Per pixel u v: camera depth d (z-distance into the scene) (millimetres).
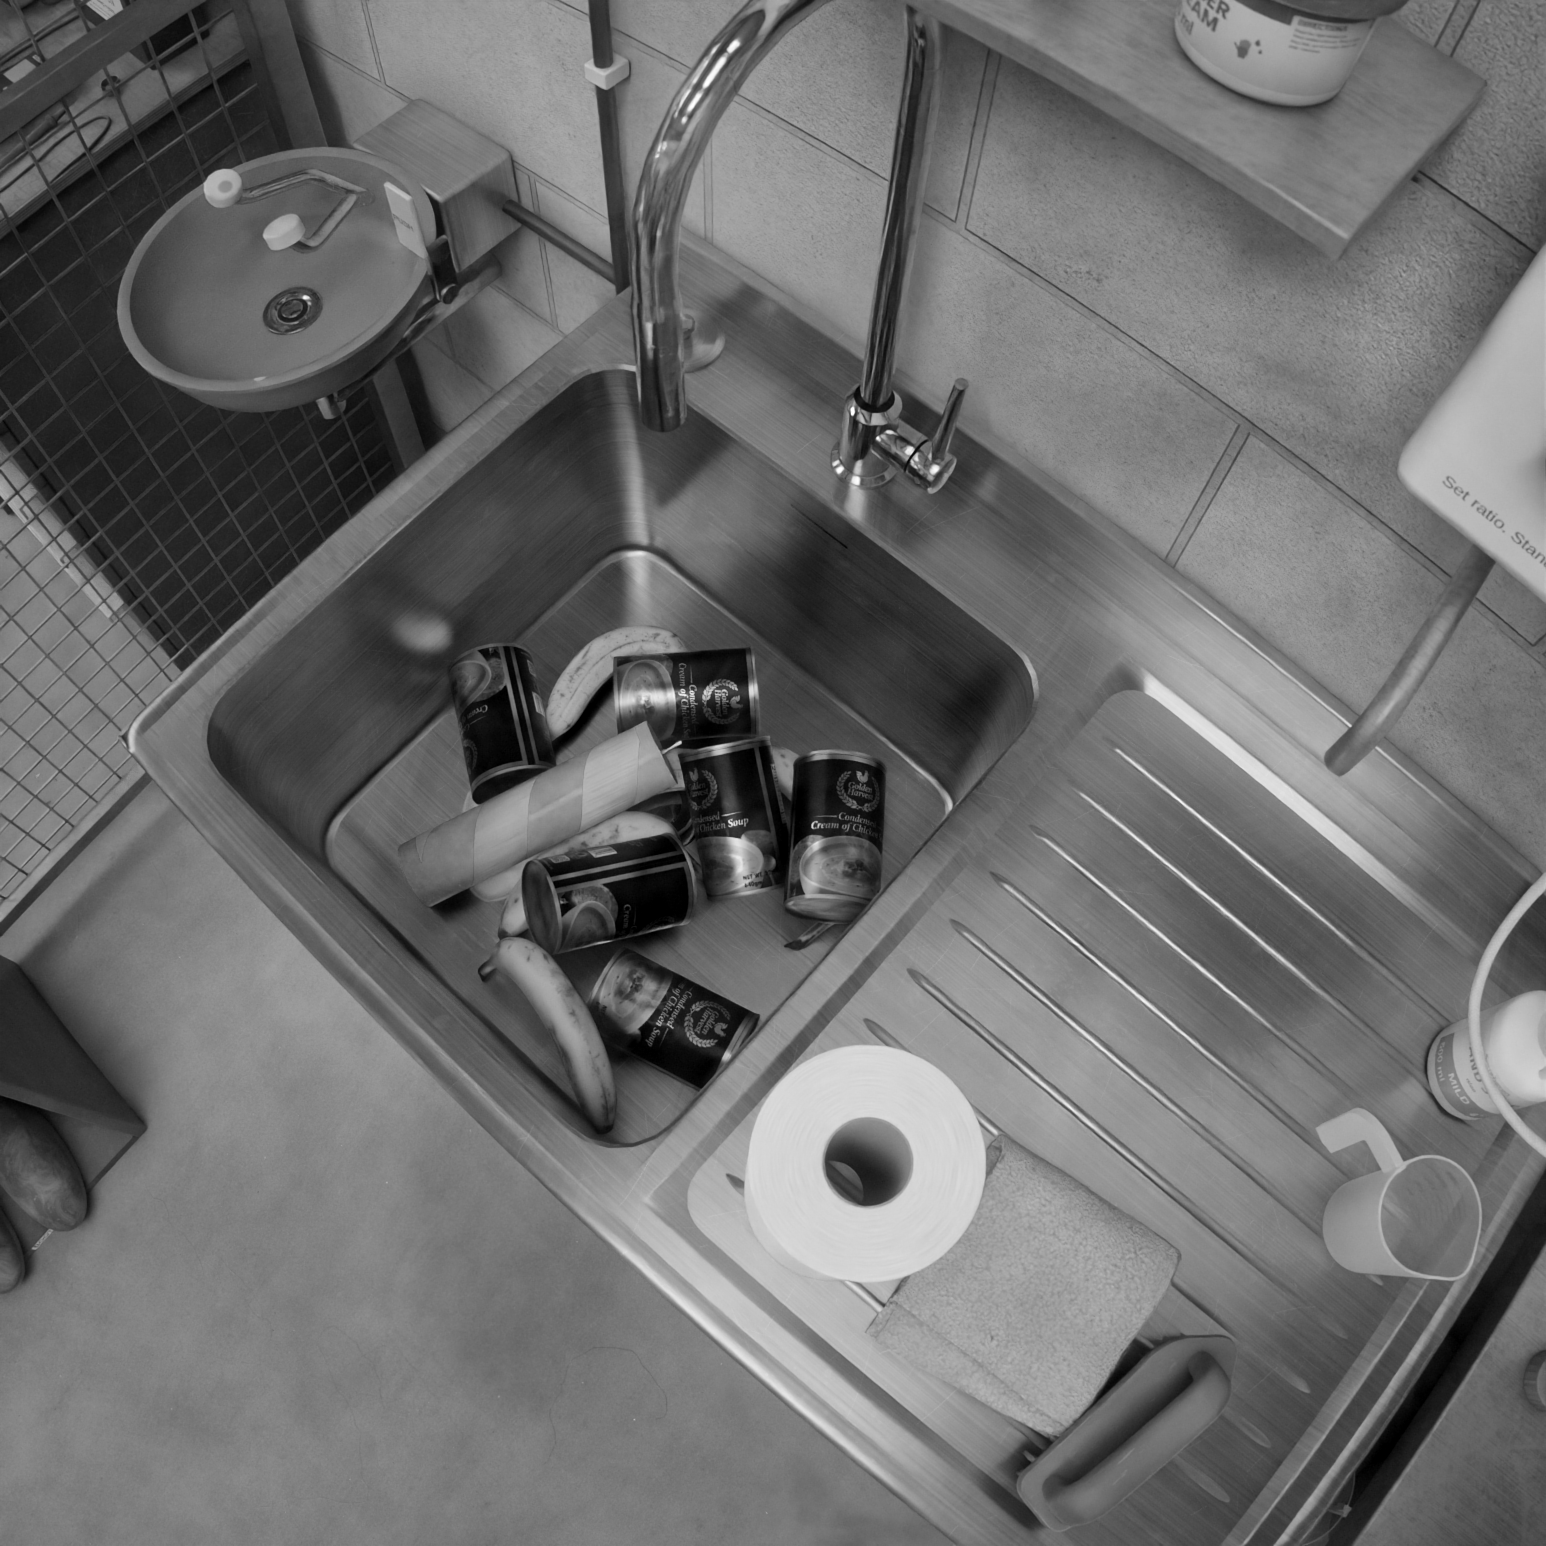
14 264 1067
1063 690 928
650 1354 1575
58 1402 1507
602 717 1198
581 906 1021
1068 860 886
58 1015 1707
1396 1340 762
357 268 1126
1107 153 662
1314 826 900
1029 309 809
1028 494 938
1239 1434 747
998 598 954
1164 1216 800
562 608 1239
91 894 1775
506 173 1109
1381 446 677
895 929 862
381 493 975
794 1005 841
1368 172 435
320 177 1044
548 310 1294
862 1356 767
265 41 1086
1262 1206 803
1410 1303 772
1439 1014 848
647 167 529
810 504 998
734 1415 1549
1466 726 786
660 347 619
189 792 883
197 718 905
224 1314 1569
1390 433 665
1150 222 679
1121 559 914
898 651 1068
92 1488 1467
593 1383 1559
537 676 1212
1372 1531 714
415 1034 826
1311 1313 775
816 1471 1524
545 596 1215
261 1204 1626
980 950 862
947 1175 585
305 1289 1588
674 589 1249
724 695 1128
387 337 1042
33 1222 1579
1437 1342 759
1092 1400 734
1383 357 630
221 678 917
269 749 1007
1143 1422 715
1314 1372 761
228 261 1127
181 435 1514
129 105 1131
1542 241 506
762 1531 1494
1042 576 962
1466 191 518
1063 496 917
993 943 866
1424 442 524
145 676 1904
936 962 860
